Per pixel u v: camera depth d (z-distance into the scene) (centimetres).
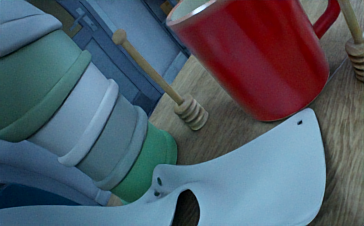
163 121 26.4
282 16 13.6
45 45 11.8
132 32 189.5
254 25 12.9
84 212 12.1
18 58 10.8
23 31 10.9
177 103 20.8
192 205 16.8
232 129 19.9
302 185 13.2
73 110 13.2
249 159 16.8
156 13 208.9
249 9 12.4
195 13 11.9
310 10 26.2
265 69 14.7
